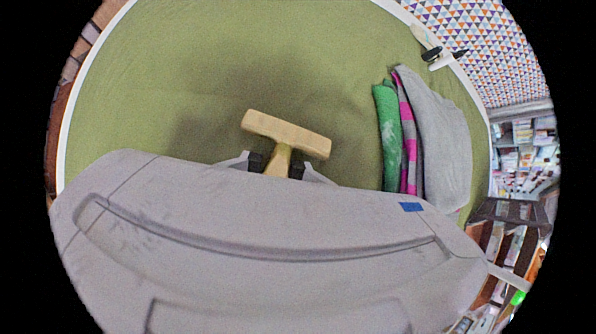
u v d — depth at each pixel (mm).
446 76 215
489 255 1236
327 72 137
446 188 151
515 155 591
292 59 128
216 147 113
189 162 56
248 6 115
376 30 160
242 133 118
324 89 136
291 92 128
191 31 100
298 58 130
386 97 137
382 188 148
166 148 100
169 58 96
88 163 62
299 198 56
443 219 59
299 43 130
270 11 122
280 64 125
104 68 59
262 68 121
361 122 145
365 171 145
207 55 107
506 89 179
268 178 63
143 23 73
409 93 134
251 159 96
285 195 55
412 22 201
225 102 114
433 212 68
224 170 59
